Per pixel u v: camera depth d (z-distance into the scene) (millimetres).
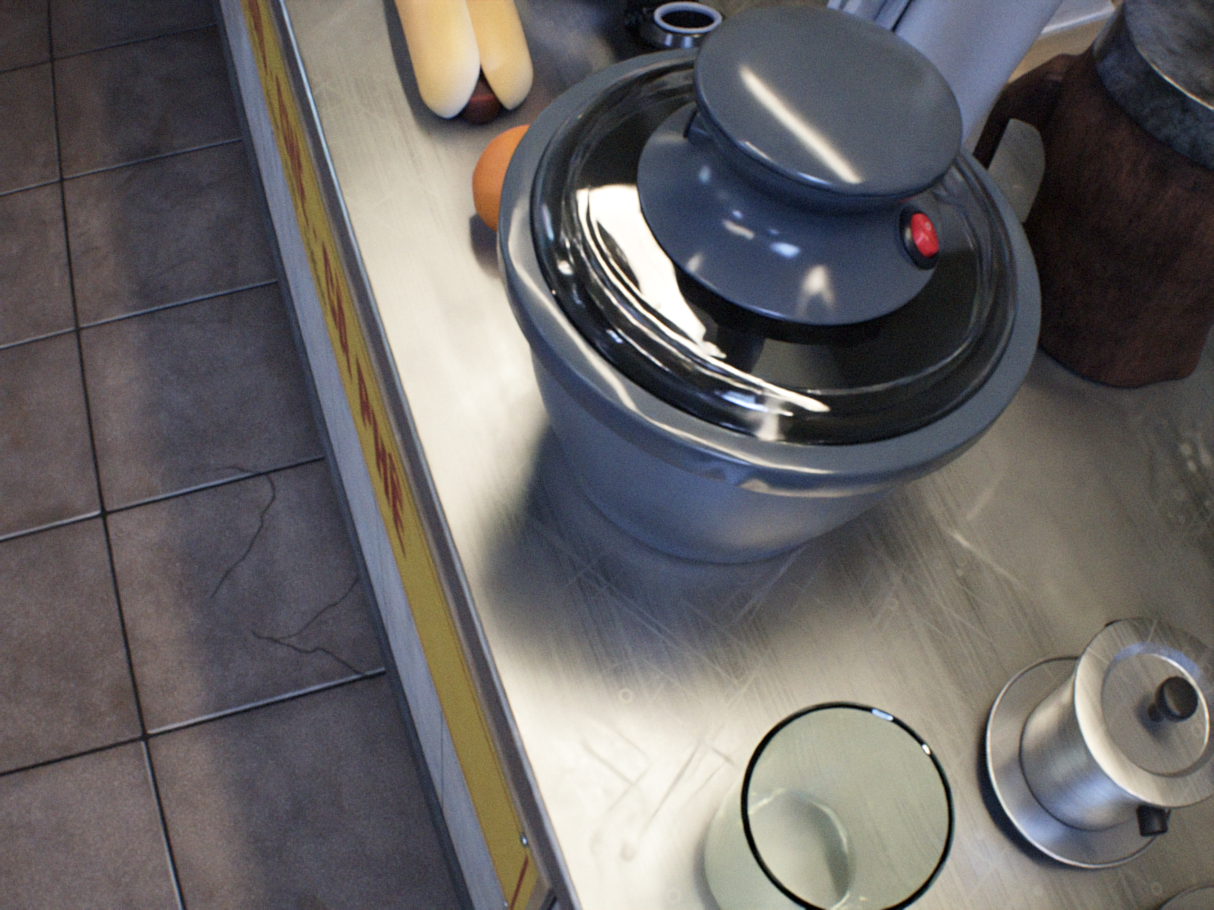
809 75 345
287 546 1403
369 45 629
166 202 1654
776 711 461
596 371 371
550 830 427
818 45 353
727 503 405
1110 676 411
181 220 1640
